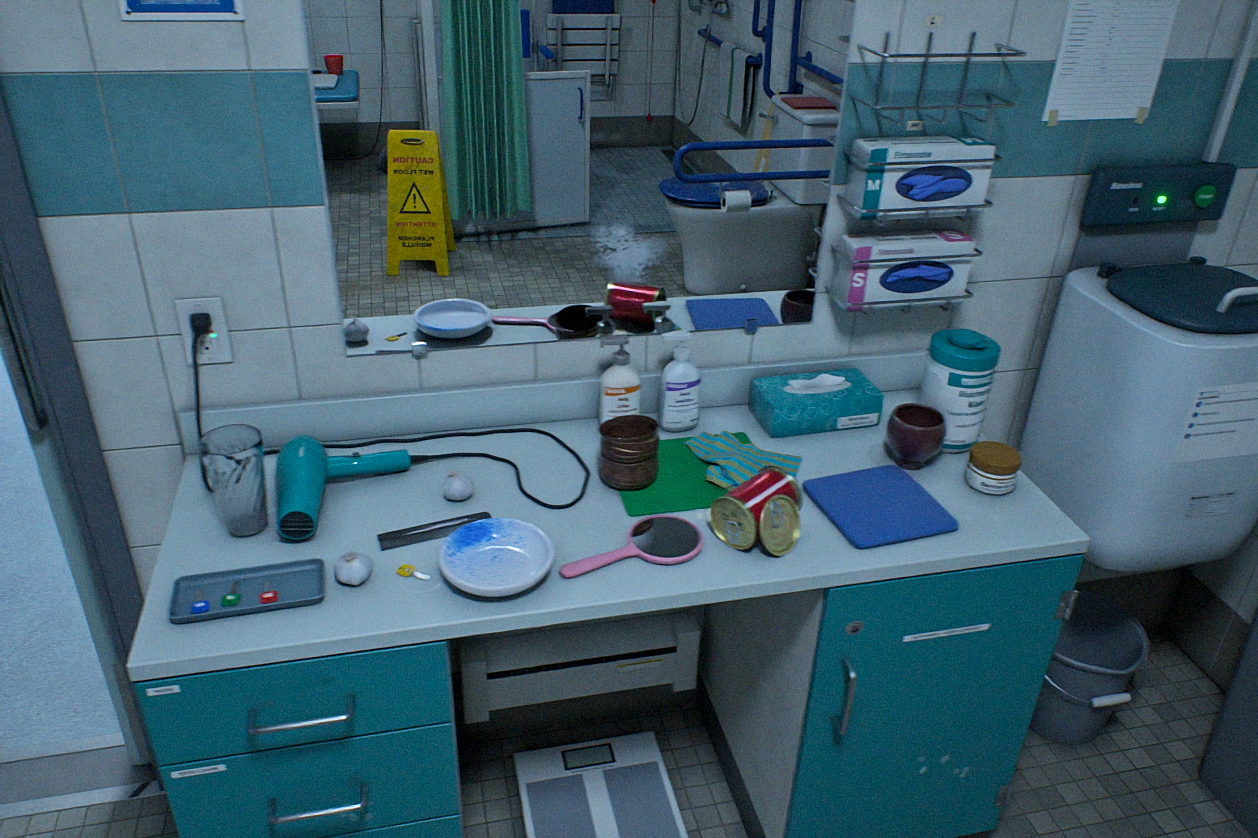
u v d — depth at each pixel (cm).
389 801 146.5
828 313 183.9
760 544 149.8
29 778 203.8
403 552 145.4
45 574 259.6
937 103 168.2
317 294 159.5
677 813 197.7
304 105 145.0
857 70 162.0
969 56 155.3
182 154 144.5
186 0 134.7
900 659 157.6
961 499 162.2
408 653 133.4
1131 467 174.4
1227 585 232.4
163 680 126.3
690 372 172.6
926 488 164.7
